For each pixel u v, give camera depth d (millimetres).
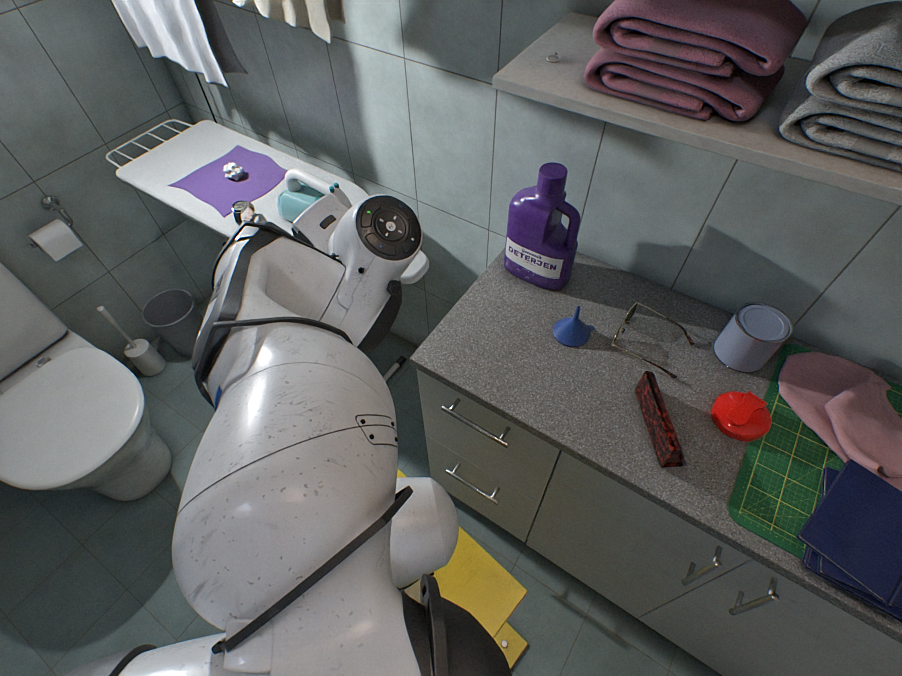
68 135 1603
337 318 495
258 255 453
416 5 1049
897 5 583
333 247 547
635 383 1022
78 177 1678
